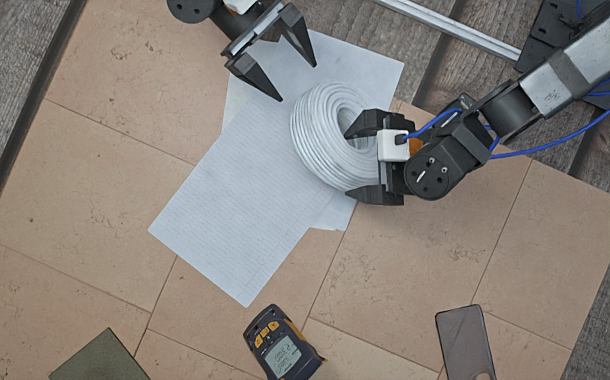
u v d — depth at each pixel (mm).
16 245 1211
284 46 1223
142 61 1223
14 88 1222
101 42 1224
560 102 830
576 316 1208
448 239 1213
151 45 1224
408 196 1215
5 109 1220
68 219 1213
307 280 1210
